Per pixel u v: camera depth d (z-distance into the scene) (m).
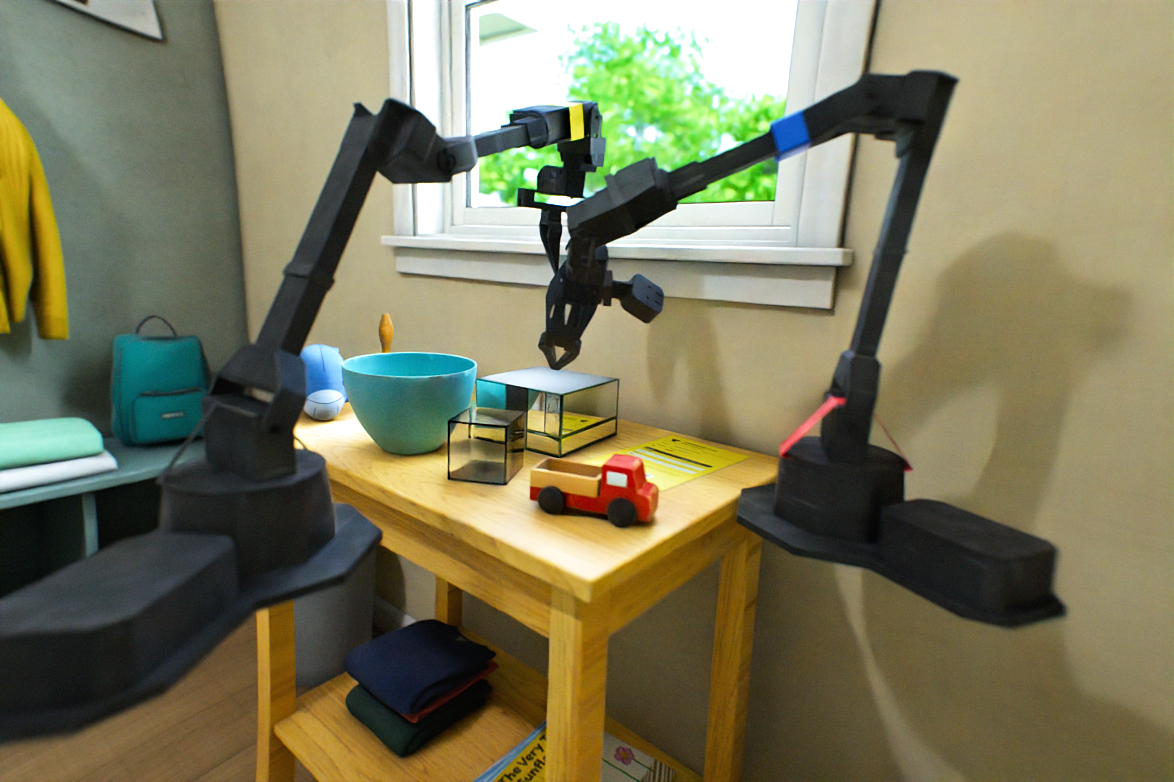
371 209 1.560
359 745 1.097
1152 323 0.694
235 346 2.062
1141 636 0.738
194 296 1.954
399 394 0.812
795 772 1.010
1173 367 0.691
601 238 0.703
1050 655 0.783
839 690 0.946
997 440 0.780
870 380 0.637
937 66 0.777
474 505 0.714
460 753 1.084
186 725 1.427
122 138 1.787
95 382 1.815
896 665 0.890
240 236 2.025
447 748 1.094
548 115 0.796
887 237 0.630
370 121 0.605
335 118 1.608
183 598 0.438
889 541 0.603
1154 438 0.704
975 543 0.550
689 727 1.131
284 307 0.574
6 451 1.464
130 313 1.845
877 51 0.814
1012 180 0.744
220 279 2.000
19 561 1.771
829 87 0.844
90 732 1.439
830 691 0.955
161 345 1.755
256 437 0.527
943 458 0.819
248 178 1.944
